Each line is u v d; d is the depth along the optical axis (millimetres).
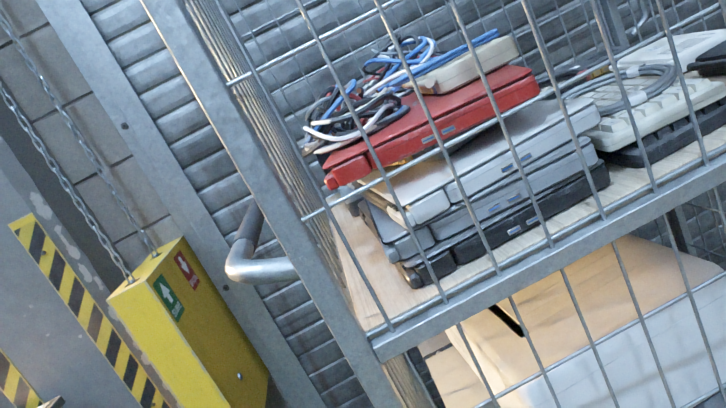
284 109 1376
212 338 1304
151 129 1317
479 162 485
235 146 397
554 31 1441
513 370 594
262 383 1495
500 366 613
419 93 420
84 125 1373
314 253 426
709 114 517
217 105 389
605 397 587
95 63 1263
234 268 482
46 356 1283
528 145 493
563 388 572
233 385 1283
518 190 493
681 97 521
